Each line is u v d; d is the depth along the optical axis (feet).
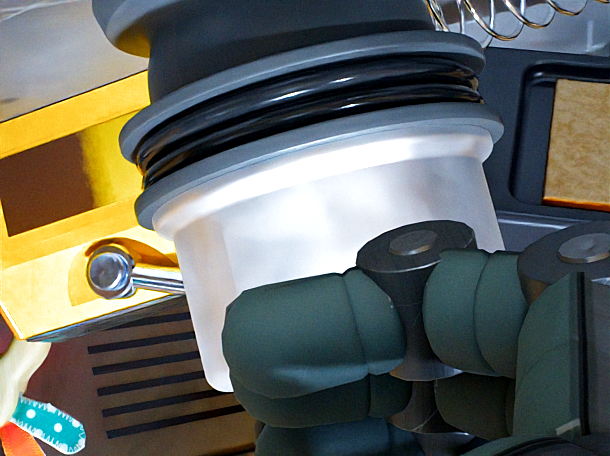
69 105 1.596
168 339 2.597
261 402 0.644
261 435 0.704
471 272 0.554
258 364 0.576
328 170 1.034
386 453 0.687
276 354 0.573
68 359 2.433
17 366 2.111
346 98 1.031
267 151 1.019
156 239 1.564
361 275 0.579
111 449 2.443
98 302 1.618
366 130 1.021
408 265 0.569
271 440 0.692
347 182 1.035
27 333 1.656
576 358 0.456
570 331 0.473
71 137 1.591
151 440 2.508
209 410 2.620
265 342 0.574
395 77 1.050
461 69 1.099
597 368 0.457
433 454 0.688
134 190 1.560
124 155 1.162
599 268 0.517
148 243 1.568
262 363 0.575
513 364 0.546
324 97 1.032
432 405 0.650
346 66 1.038
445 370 0.581
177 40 1.099
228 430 2.638
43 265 1.603
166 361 2.579
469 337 0.553
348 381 0.590
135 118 1.091
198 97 1.045
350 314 0.574
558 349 0.467
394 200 1.039
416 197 1.046
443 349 0.565
